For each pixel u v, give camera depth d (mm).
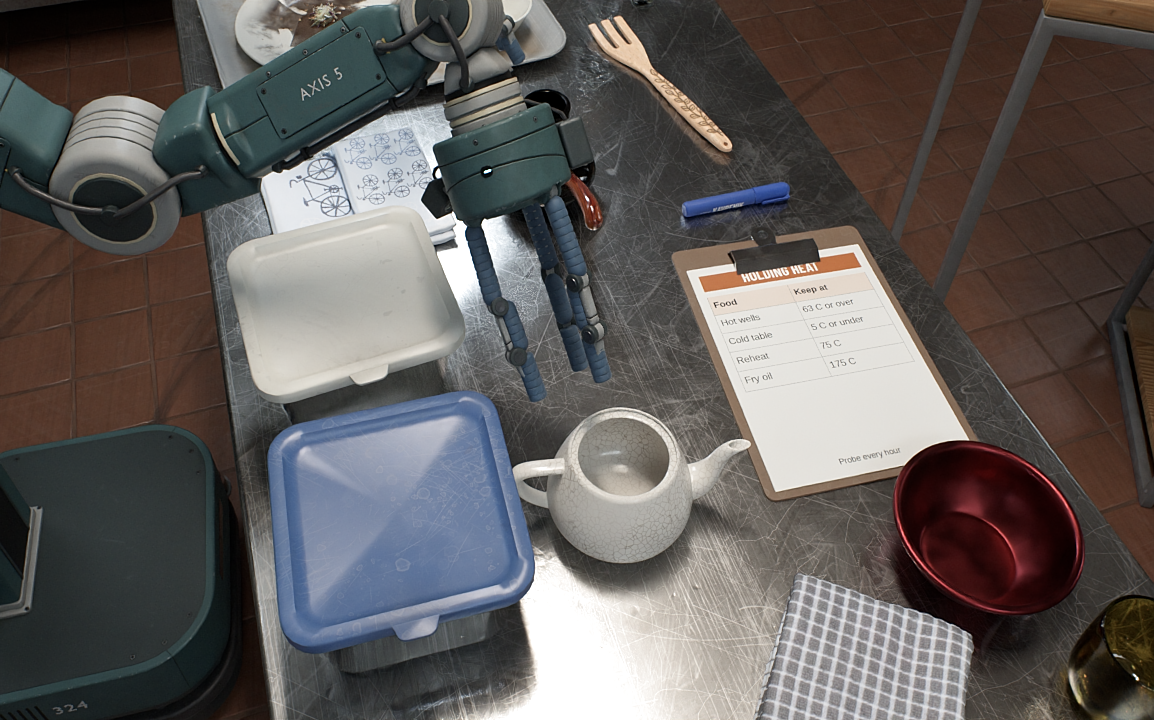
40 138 769
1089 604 861
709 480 864
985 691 807
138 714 1563
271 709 774
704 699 793
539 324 1039
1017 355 2272
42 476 1653
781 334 1038
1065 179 2681
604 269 1094
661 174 1201
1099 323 2345
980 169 1573
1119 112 2886
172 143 777
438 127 1240
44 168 769
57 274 2306
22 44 2867
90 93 2736
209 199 815
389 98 771
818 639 755
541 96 1101
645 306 1062
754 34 3063
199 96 799
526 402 974
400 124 1241
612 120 1264
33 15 2963
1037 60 1416
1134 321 2262
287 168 803
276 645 806
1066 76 2991
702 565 869
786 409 976
